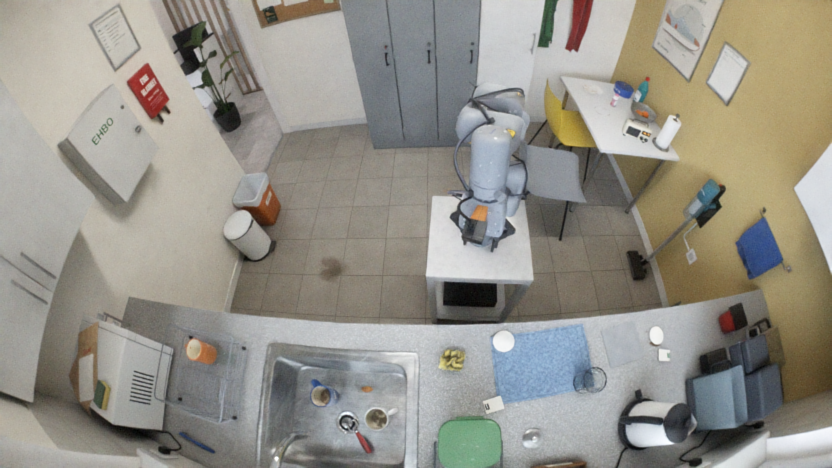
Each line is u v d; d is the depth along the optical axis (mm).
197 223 1634
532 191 1753
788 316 650
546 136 2704
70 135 563
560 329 902
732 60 848
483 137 495
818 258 492
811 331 485
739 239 995
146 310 993
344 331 947
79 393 517
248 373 870
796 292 617
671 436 500
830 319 380
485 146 494
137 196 1112
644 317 890
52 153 426
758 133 816
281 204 2432
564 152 1923
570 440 716
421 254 2111
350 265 2095
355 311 1918
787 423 358
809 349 474
